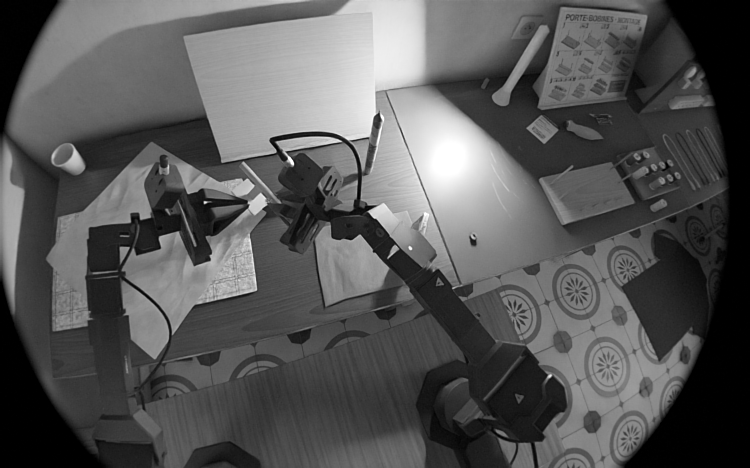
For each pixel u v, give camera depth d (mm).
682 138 1084
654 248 1729
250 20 706
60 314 646
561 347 1452
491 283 1561
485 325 849
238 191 592
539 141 986
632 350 1464
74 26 566
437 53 956
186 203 466
